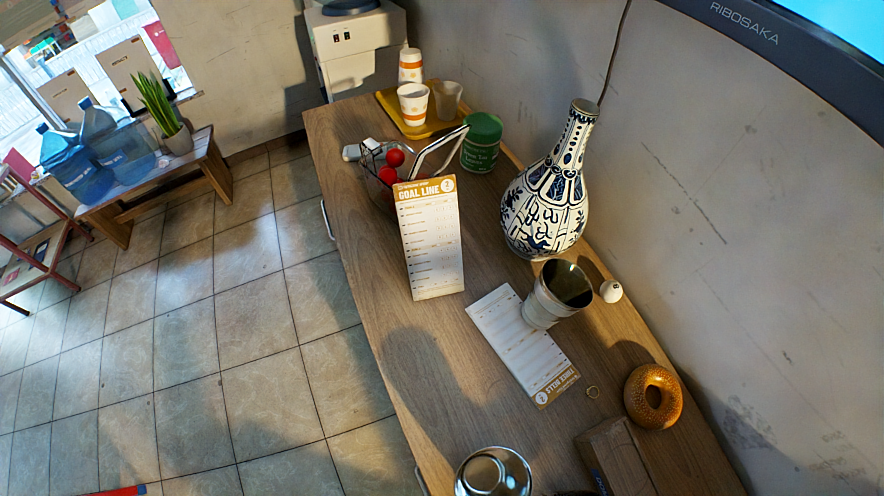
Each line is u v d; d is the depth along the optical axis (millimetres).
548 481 325
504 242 545
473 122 581
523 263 519
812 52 92
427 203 418
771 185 216
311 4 995
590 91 420
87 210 1162
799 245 199
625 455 299
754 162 227
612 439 313
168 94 1366
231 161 1842
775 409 238
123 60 1096
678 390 347
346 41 852
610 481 280
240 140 1771
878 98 68
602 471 291
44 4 720
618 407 373
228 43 1292
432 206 421
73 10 823
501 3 512
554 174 387
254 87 1554
